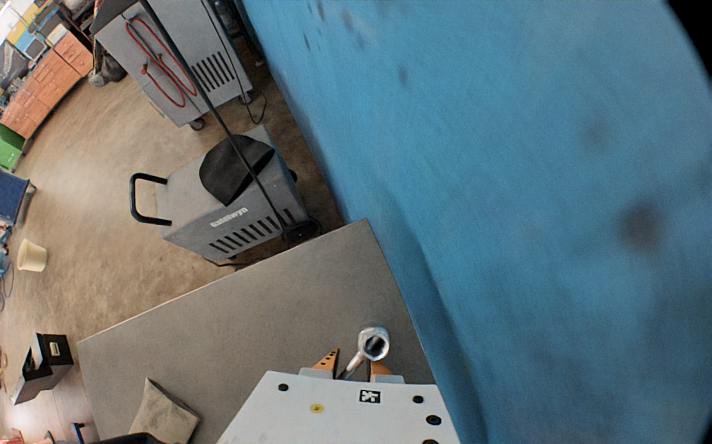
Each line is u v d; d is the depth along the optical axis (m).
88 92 2.304
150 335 0.278
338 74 0.247
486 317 0.152
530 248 0.089
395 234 0.331
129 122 1.710
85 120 2.036
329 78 0.289
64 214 1.663
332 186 0.925
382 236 0.421
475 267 0.149
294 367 0.237
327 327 0.241
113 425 0.259
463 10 0.058
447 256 0.190
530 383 0.107
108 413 0.265
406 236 0.285
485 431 0.195
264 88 1.430
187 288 1.197
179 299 0.280
